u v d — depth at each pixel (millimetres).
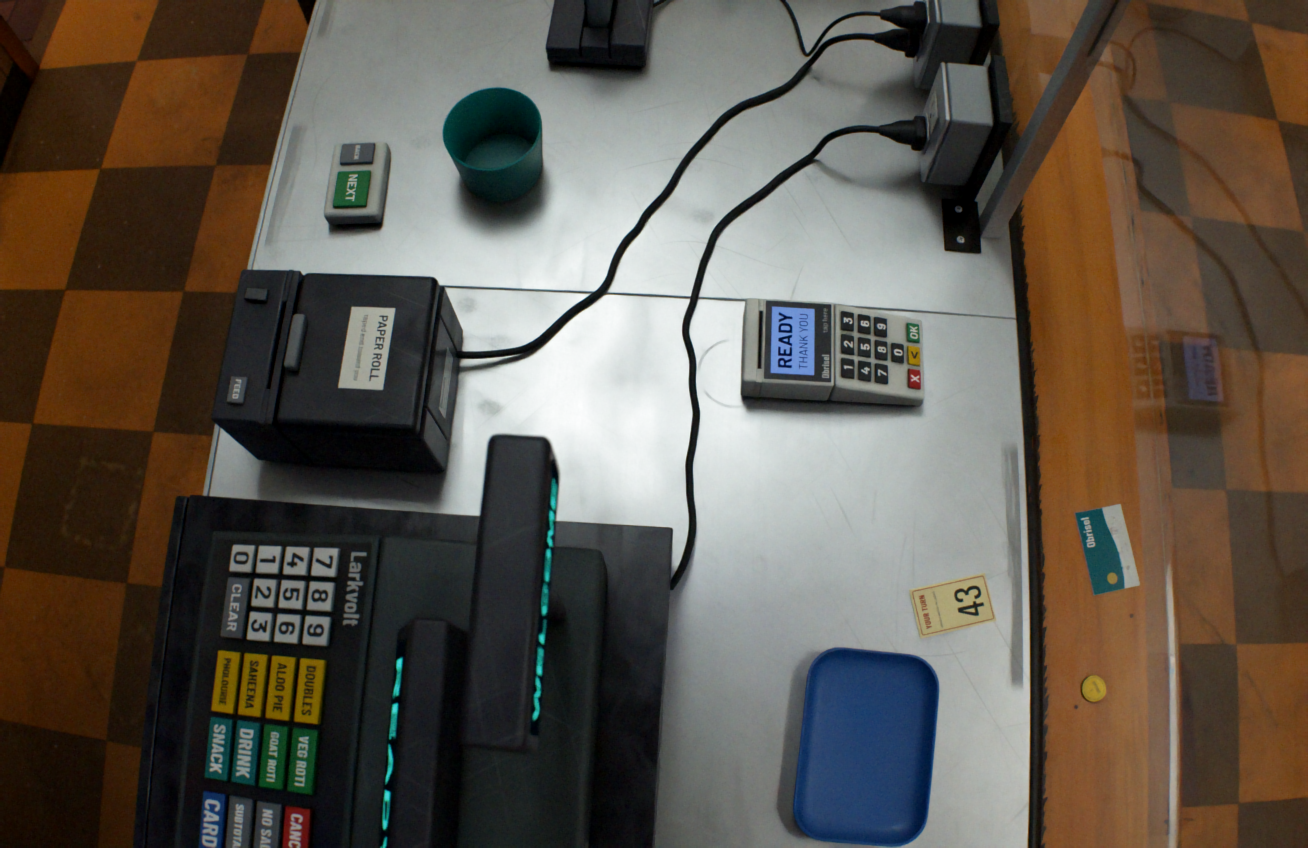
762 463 1000
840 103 1129
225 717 780
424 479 997
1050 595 1011
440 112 1129
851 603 957
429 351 912
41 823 1744
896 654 926
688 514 976
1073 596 1010
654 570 856
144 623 1874
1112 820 938
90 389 2027
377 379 892
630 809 795
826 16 1168
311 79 1148
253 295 913
